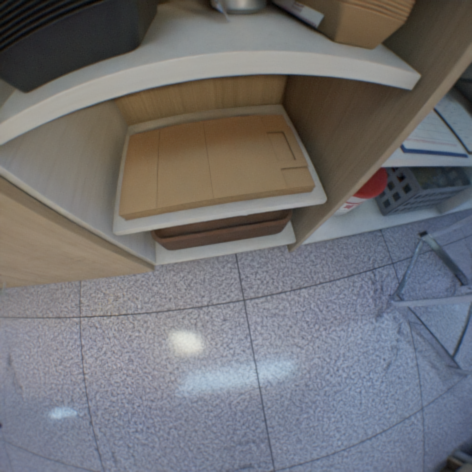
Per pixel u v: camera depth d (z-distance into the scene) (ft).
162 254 1.789
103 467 1.186
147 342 1.780
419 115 0.442
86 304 1.902
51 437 1.243
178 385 1.627
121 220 1.092
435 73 0.325
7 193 0.430
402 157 0.738
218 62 0.353
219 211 1.105
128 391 1.577
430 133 0.811
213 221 1.622
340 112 0.828
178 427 1.456
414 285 1.934
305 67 0.380
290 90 1.285
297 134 1.340
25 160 0.478
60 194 0.663
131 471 1.206
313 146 1.185
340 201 1.023
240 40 0.366
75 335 1.764
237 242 1.828
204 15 0.490
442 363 1.534
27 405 1.358
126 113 1.304
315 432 1.409
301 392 1.586
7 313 1.786
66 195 0.700
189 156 1.147
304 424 1.452
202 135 1.215
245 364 1.711
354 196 1.412
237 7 0.452
